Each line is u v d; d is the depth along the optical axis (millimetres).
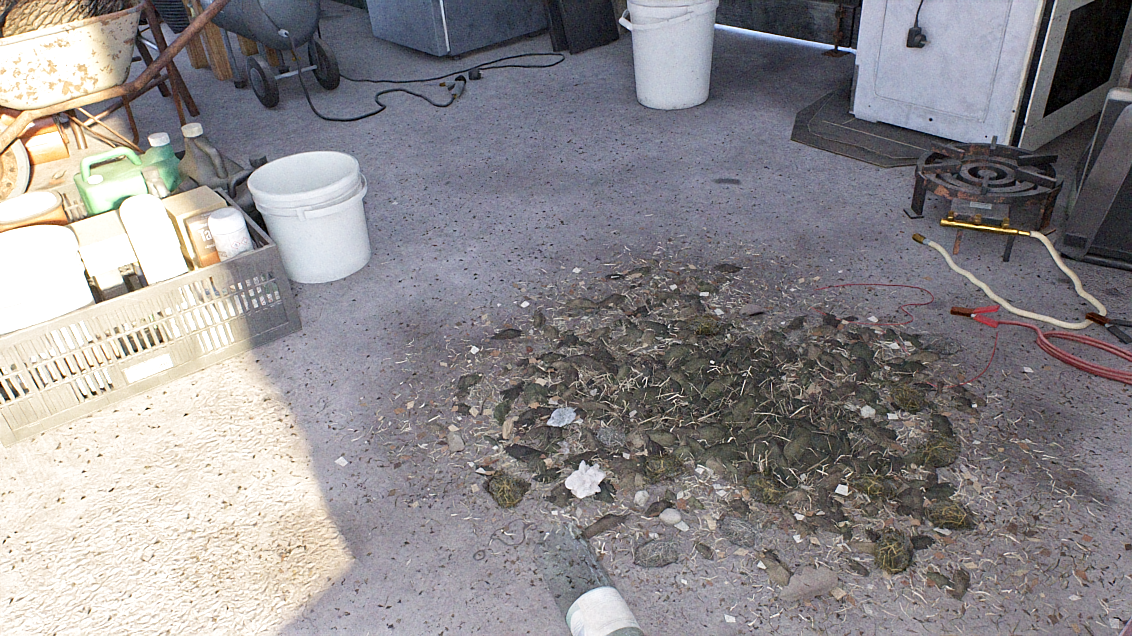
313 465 1503
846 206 2191
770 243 2057
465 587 1252
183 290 1687
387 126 2958
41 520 1439
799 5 3315
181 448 1569
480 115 2984
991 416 1481
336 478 1470
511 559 1290
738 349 1652
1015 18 2173
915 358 1616
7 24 2495
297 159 2113
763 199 2261
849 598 1182
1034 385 1542
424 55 3684
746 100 2912
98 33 2353
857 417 1504
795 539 1276
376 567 1297
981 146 2182
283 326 1851
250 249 1772
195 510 1430
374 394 1664
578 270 2003
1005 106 2282
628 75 3241
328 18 4400
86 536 1399
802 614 1171
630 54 3471
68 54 2330
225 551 1348
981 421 1472
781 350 1666
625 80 3193
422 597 1241
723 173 2420
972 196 1960
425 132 2881
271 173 2081
